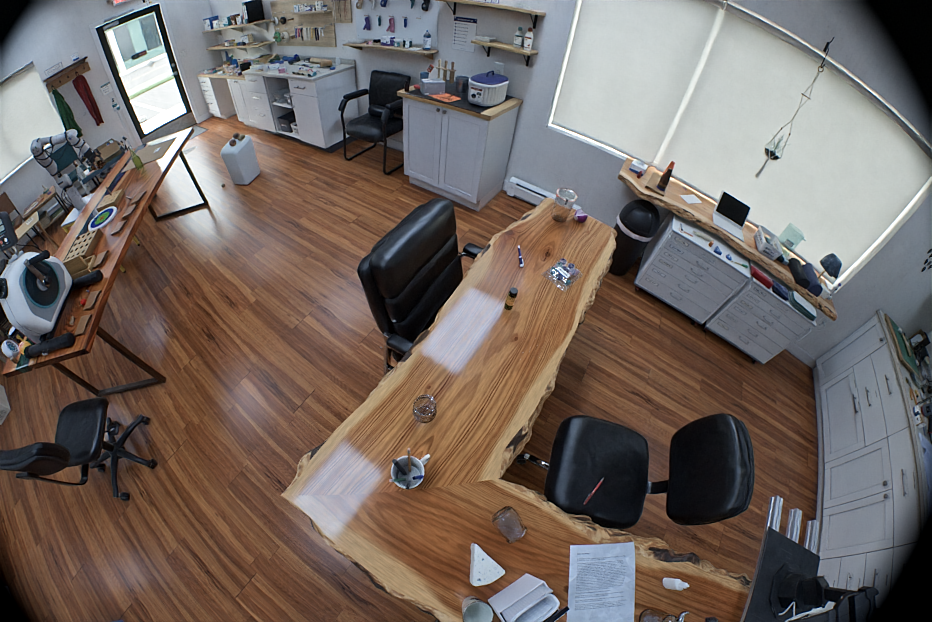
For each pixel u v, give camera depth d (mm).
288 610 1076
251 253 2356
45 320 847
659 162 2085
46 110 1938
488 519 798
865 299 1397
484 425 960
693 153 1873
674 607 620
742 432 816
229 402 1655
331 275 2265
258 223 2574
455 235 1404
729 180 1814
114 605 835
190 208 2673
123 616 818
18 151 1822
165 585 1001
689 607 612
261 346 1890
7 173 1790
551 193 2758
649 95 1797
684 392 1879
